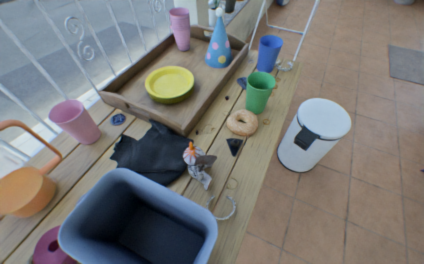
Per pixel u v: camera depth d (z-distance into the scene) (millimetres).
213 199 438
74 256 255
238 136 537
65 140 528
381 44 2147
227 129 551
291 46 2120
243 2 1651
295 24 2400
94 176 469
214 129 550
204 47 771
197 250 378
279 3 2627
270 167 1293
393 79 1808
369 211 1133
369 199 1173
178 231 397
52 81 662
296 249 1023
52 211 422
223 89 645
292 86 654
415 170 1282
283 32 2289
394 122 1514
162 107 586
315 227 1084
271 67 672
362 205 1153
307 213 1126
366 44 2146
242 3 1640
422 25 2392
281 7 2671
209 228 287
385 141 1413
